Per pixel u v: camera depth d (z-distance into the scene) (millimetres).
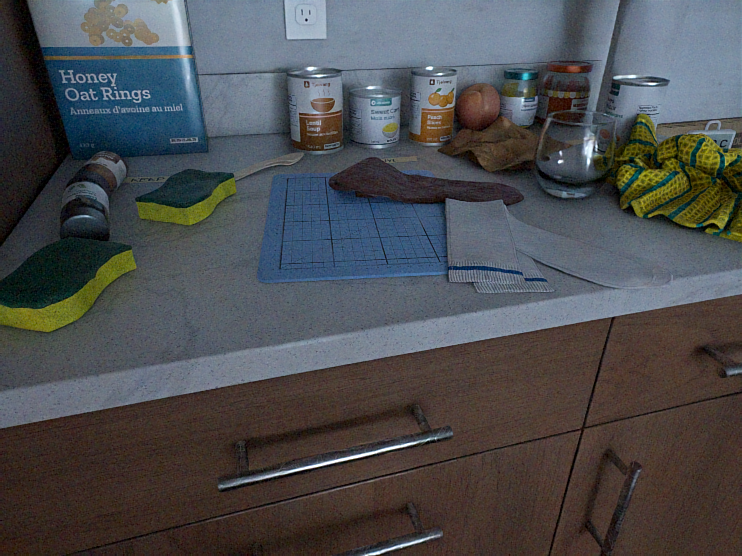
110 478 429
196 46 847
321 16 873
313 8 862
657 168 682
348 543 561
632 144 731
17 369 359
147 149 796
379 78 937
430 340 423
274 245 524
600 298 456
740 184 641
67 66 720
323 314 420
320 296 444
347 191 663
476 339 437
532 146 779
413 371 471
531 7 974
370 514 549
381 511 552
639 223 586
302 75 763
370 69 931
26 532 430
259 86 886
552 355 514
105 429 406
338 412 468
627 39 820
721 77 1168
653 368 569
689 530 776
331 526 539
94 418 398
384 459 515
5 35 637
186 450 438
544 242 531
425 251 514
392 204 624
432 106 834
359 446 443
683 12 794
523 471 591
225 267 489
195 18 829
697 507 749
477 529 619
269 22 861
